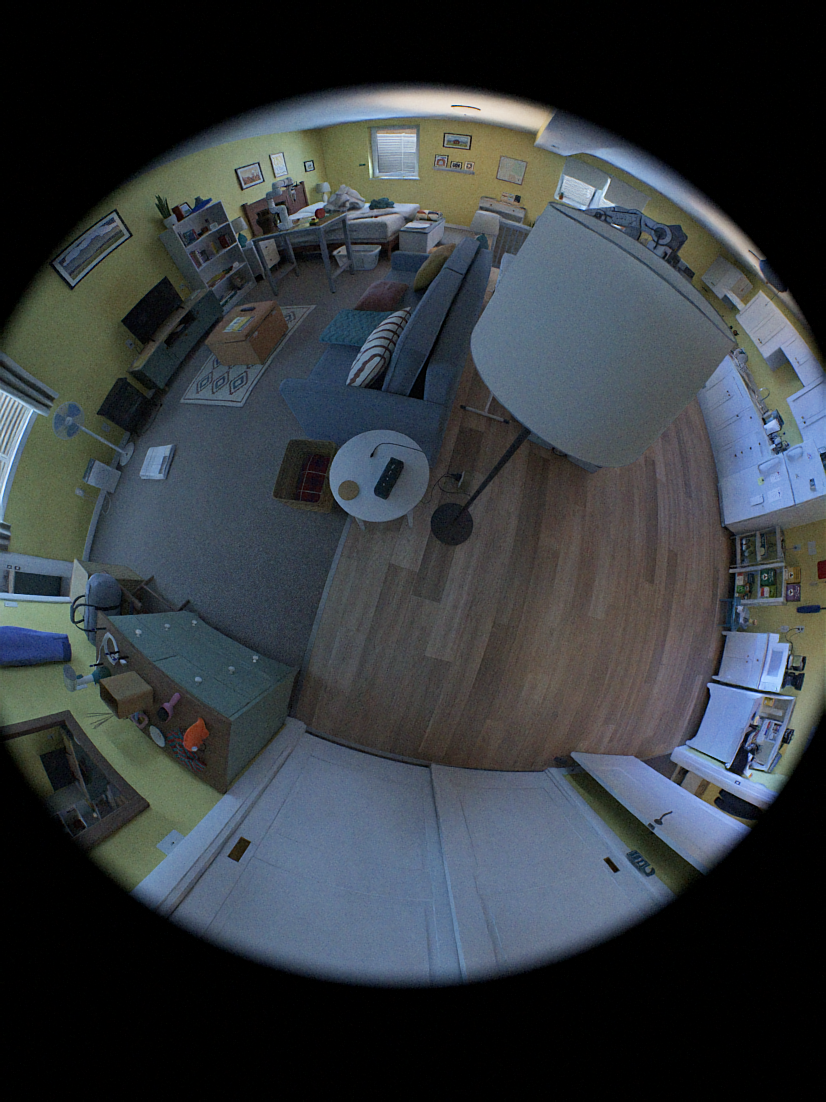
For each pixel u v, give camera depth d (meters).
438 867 0.494
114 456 1.637
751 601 1.102
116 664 0.624
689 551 1.564
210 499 1.614
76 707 0.366
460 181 1.606
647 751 1.216
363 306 1.341
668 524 1.608
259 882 0.243
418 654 1.448
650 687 1.352
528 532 1.584
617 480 1.667
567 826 0.661
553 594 1.512
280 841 0.474
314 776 0.955
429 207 2.281
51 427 0.743
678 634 1.427
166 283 1.102
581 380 0.214
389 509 1.086
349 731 1.347
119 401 1.315
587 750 1.278
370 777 1.086
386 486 1.037
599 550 1.564
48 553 0.951
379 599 1.506
